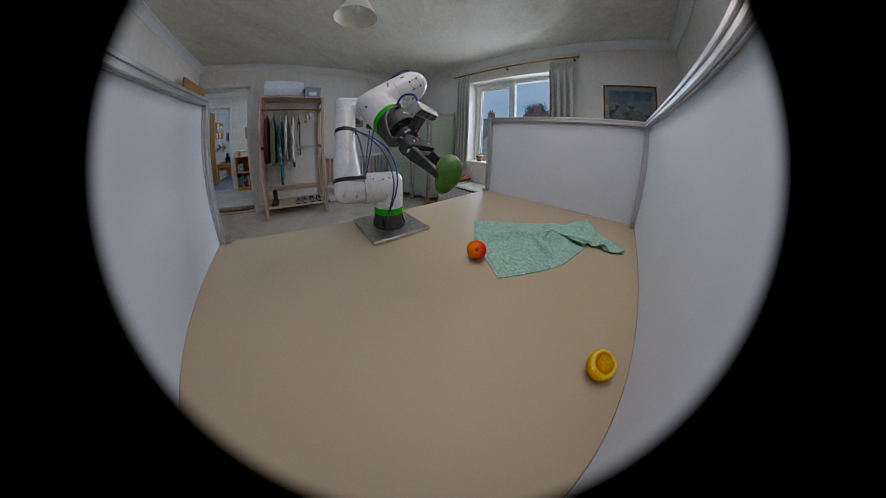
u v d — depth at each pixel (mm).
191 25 576
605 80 1546
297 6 1106
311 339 285
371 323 372
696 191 173
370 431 121
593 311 352
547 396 172
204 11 556
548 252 654
